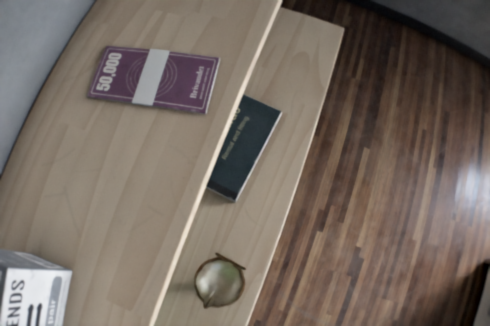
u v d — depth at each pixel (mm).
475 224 1604
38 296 269
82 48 402
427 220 1612
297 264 1564
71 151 369
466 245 1578
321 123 1727
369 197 1640
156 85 383
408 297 1520
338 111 1745
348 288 1536
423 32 1881
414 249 1577
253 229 708
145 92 381
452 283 1531
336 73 1798
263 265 691
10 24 290
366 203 1633
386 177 1664
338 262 1566
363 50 1840
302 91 782
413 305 1510
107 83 384
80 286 333
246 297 675
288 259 1570
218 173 716
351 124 1728
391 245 1583
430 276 1543
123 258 342
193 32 406
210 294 628
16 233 345
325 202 1633
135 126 376
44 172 363
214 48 400
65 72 394
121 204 355
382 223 1609
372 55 1833
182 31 406
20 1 289
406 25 1899
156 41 403
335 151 1693
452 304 1504
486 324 1294
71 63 397
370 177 1663
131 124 376
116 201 356
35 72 367
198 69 388
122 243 345
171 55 393
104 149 369
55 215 351
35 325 265
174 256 344
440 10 1653
